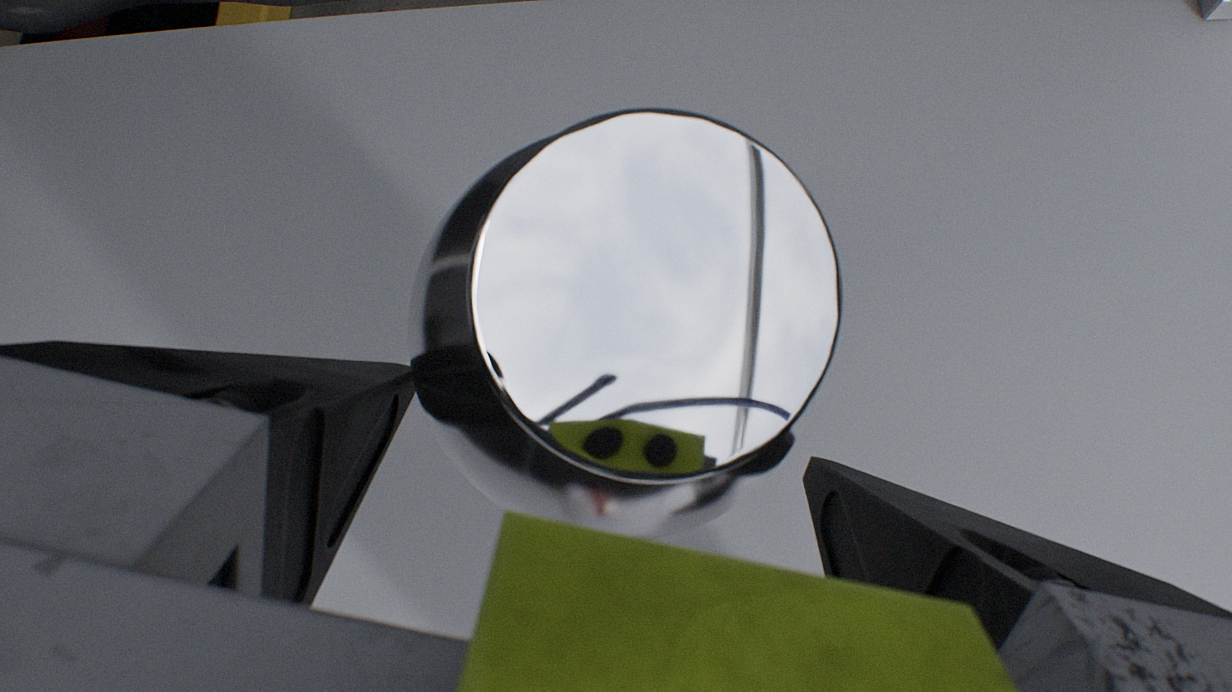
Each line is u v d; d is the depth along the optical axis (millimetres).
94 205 441
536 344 75
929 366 370
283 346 404
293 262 418
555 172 76
